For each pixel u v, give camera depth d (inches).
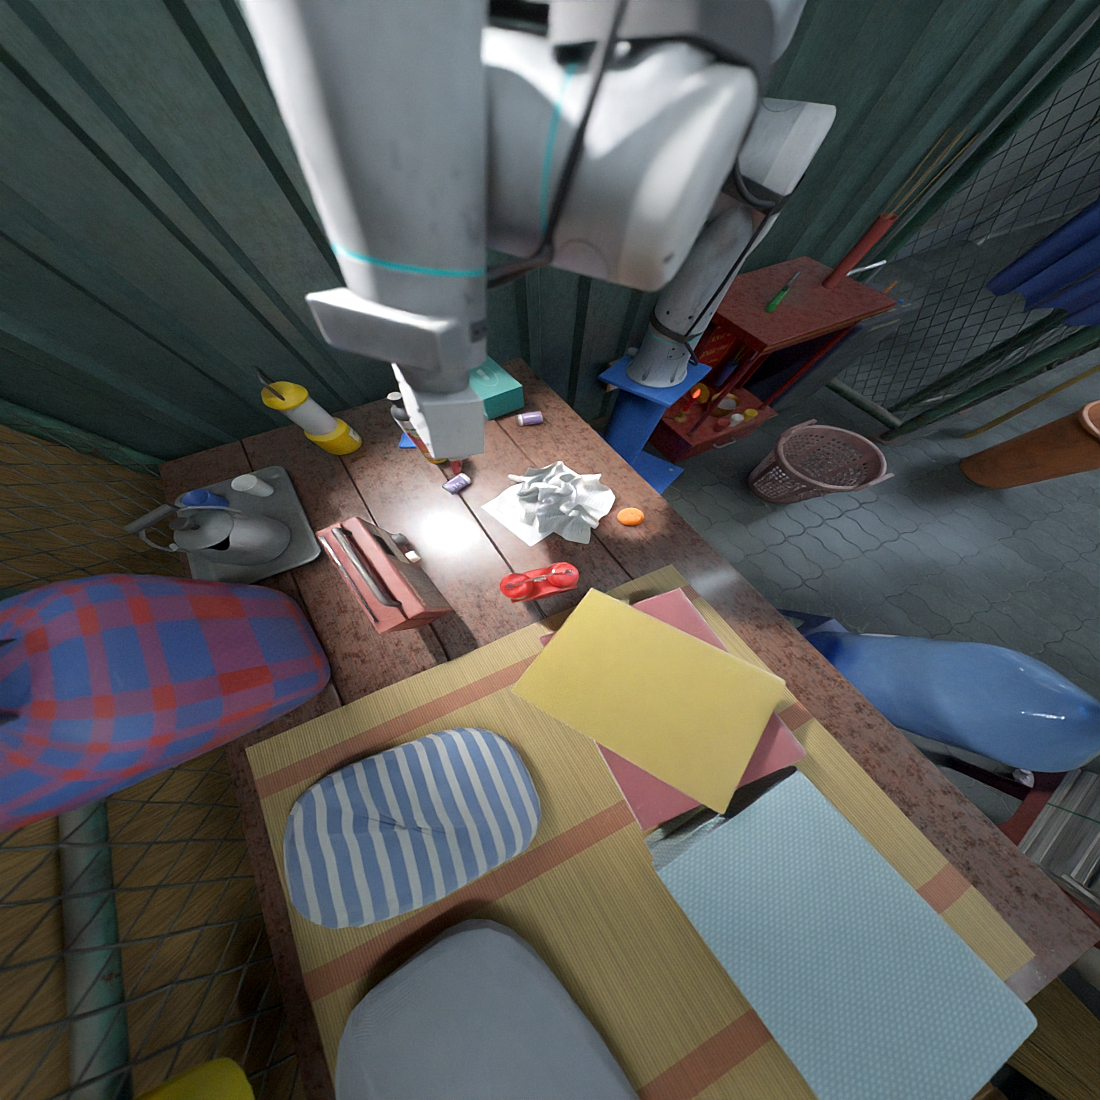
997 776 32.68
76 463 24.30
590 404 51.88
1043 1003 26.58
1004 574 46.19
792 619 43.87
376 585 15.43
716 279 20.00
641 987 14.20
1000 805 35.19
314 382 29.47
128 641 11.36
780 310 32.48
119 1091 10.74
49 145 14.18
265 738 18.55
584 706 14.00
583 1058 12.10
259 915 16.48
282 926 15.28
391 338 7.86
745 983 12.42
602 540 23.59
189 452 31.01
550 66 5.79
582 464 26.52
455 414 10.93
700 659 14.81
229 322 22.73
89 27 12.35
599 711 13.93
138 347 21.99
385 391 33.54
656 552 23.14
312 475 26.38
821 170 30.04
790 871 13.80
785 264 36.00
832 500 51.70
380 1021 12.44
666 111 5.69
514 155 6.62
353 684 19.71
